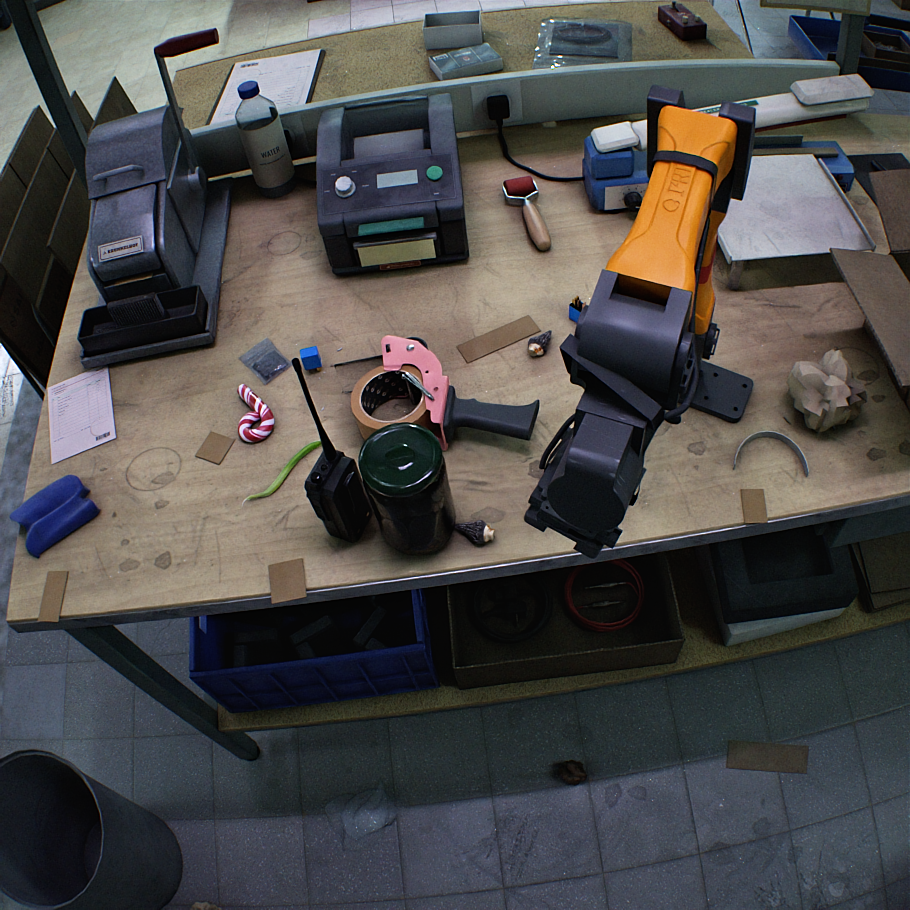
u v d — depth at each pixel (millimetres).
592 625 1489
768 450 963
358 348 1113
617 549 922
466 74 1597
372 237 1130
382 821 1596
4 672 1844
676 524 924
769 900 1407
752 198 1107
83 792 1512
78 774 1288
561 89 1293
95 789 1298
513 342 1089
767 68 1264
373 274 1188
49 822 1470
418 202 1089
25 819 1393
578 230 1198
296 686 1404
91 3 4182
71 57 3710
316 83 1658
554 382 1049
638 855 1504
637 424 563
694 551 1573
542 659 1376
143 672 1198
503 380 1059
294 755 1689
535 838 1548
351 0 3543
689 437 985
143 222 1075
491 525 948
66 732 1749
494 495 969
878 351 1025
